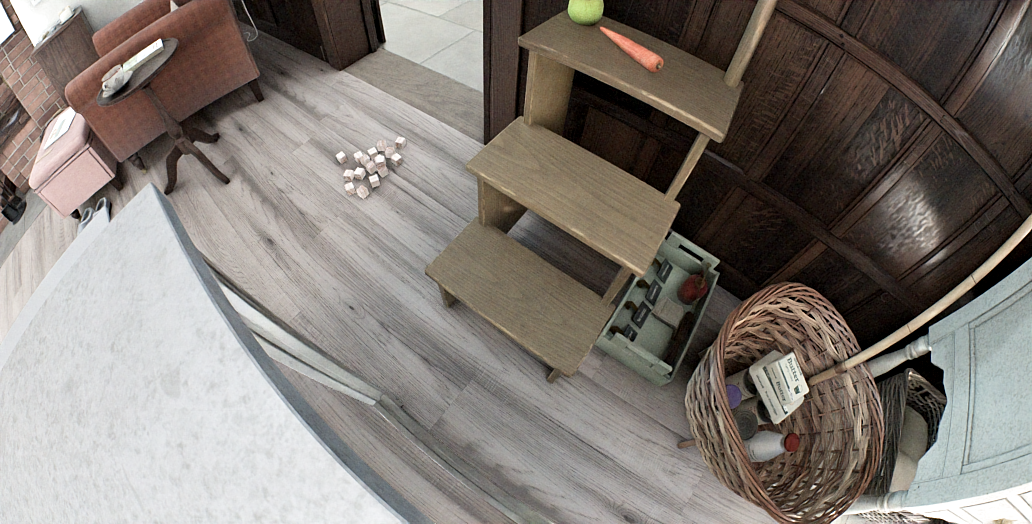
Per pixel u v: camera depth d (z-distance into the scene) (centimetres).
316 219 123.1
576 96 100.5
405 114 153.6
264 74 175.0
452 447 86.0
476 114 154.1
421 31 195.0
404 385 94.5
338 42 161.1
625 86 61.2
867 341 80.6
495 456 85.0
